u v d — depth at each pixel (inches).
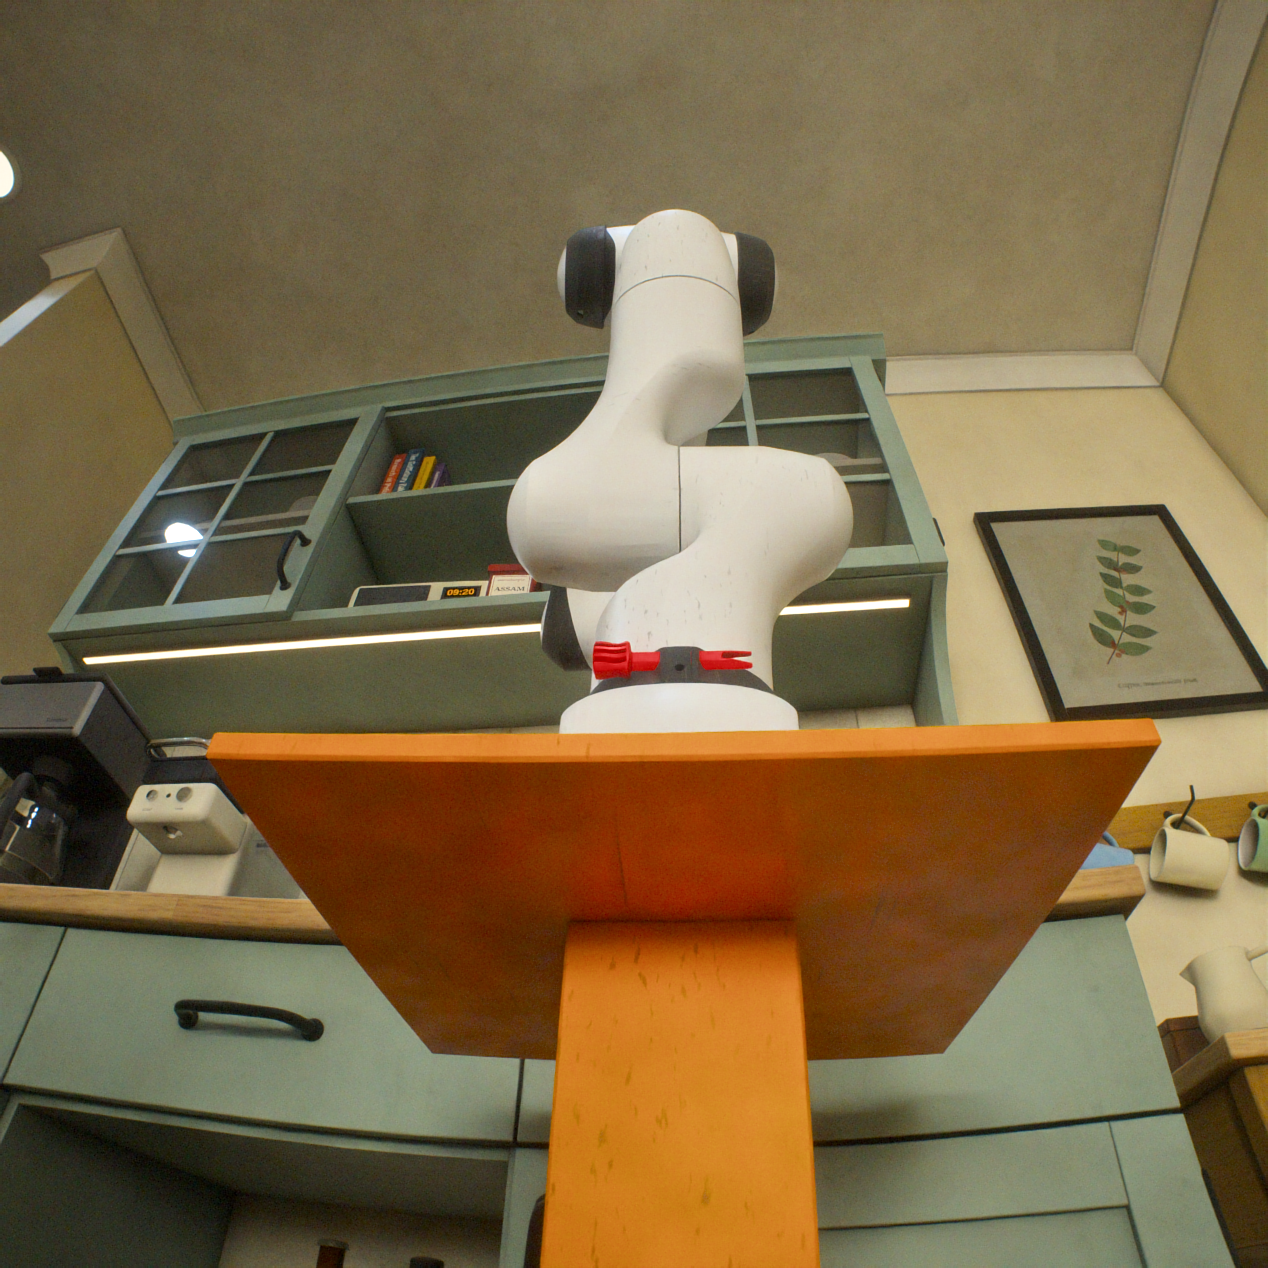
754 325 31.93
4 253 75.13
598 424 24.17
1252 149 58.29
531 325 82.49
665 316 25.04
